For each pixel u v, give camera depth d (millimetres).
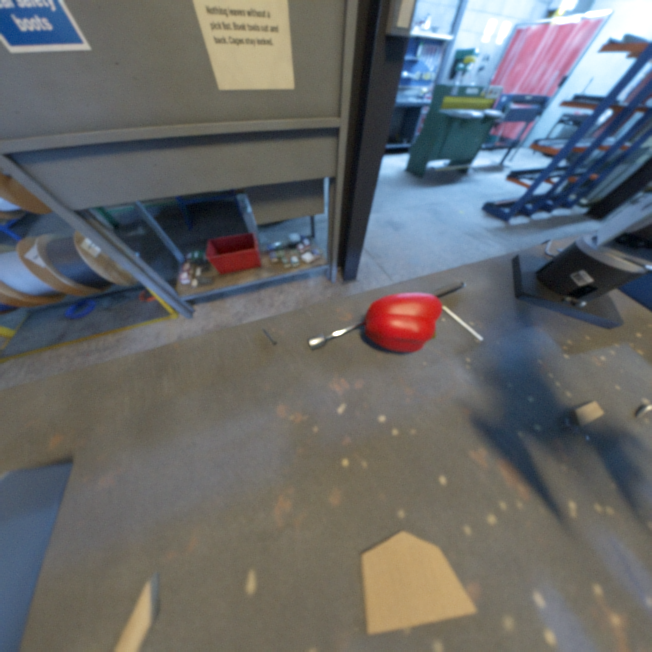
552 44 3165
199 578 121
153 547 129
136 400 189
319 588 120
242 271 1382
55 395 190
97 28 430
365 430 176
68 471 151
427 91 3947
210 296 1493
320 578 122
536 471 158
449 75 3839
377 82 656
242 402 190
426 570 123
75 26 416
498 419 183
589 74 3874
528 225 2309
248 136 696
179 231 2113
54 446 163
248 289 1546
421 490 151
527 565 126
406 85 3740
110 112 540
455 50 3545
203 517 139
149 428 174
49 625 106
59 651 101
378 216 2381
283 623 111
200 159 701
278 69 588
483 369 215
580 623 110
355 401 192
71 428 172
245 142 707
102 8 412
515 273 313
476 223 2310
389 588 118
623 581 120
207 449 165
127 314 1316
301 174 865
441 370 213
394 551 128
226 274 1359
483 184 3207
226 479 153
